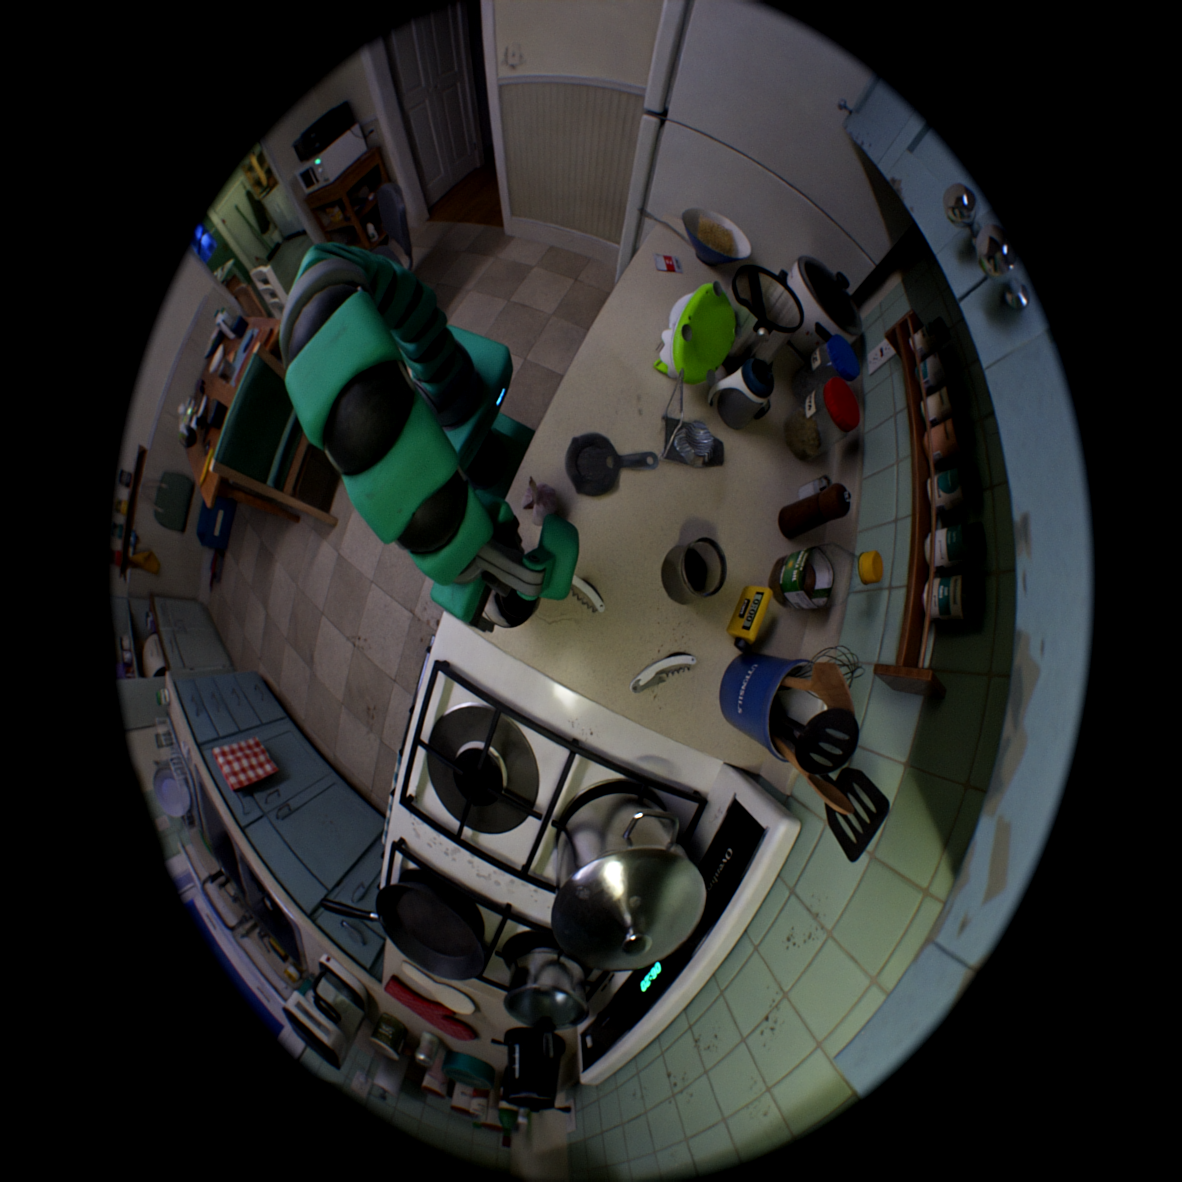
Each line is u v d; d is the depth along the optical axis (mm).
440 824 463
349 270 125
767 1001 210
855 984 118
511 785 504
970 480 184
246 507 1226
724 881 370
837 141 180
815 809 360
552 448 526
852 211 310
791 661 381
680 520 537
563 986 363
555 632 505
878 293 447
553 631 505
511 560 259
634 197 609
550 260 1549
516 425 1313
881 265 415
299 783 844
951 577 209
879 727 305
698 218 542
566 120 738
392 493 169
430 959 388
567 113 698
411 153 912
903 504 361
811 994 161
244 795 496
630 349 555
